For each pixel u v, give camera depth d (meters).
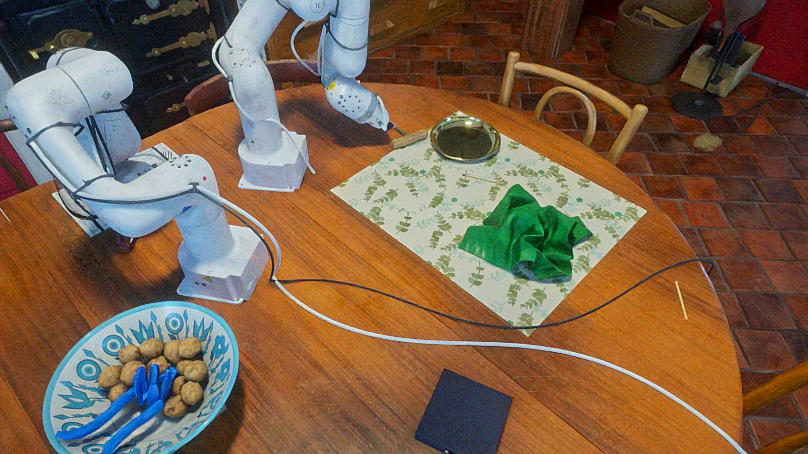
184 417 0.805
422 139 1.347
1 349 0.929
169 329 0.864
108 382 0.789
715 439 0.841
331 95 1.186
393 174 1.260
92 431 0.728
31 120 0.758
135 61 2.143
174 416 0.787
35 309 0.986
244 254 0.984
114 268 1.053
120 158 0.972
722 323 0.989
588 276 1.059
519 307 1.003
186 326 0.862
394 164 1.286
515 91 2.909
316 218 1.157
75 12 1.914
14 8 1.809
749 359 1.802
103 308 0.989
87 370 0.806
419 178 1.252
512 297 1.019
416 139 1.332
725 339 0.966
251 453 0.812
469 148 1.332
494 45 3.268
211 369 0.836
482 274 1.056
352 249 1.097
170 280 1.035
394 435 0.834
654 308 1.009
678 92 2.922
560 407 0.870
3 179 2.076
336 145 1.334
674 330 0.976
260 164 1.163
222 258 0.969
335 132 1.371
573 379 0.905
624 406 0.874
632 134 1.296
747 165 2.499
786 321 1.907
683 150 2.571
